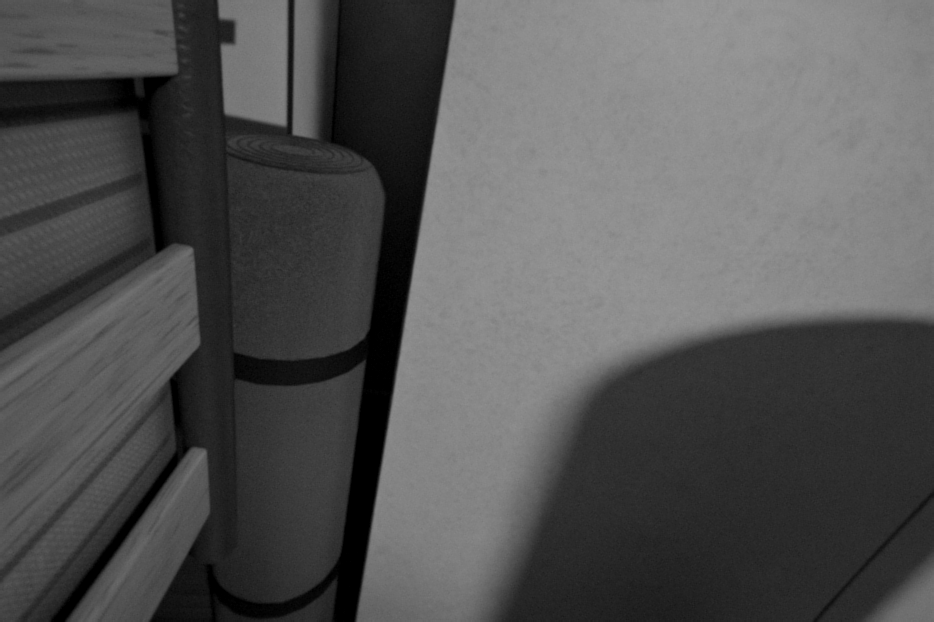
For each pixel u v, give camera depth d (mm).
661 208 285
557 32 242
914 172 279
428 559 433
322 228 295
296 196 283
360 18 587
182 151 162
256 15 355
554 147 267
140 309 150
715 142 268
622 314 318
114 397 145
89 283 151
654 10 238
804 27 244
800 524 417
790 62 251
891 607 470
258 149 307
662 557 436
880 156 274
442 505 401
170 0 142
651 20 240
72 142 136
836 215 289
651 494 399
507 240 292
